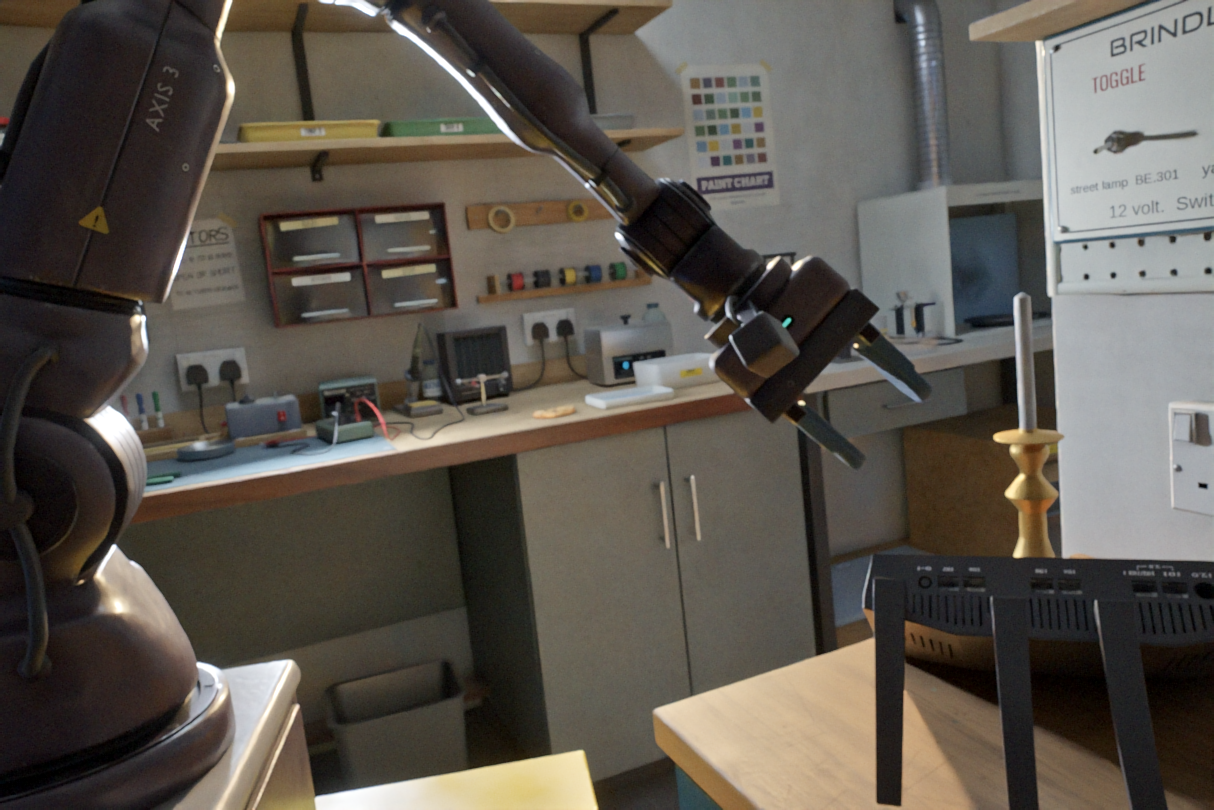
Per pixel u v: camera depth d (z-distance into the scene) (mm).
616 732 1854
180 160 391
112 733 374
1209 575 521
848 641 2208
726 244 532
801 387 531
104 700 372
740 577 1952
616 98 2452
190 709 410
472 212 2291
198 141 397
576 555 1789
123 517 384
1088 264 733
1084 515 802
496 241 2342
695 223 535
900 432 2941
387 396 2238
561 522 1771
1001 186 2512
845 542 2880
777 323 459
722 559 1930
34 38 1905
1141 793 448
